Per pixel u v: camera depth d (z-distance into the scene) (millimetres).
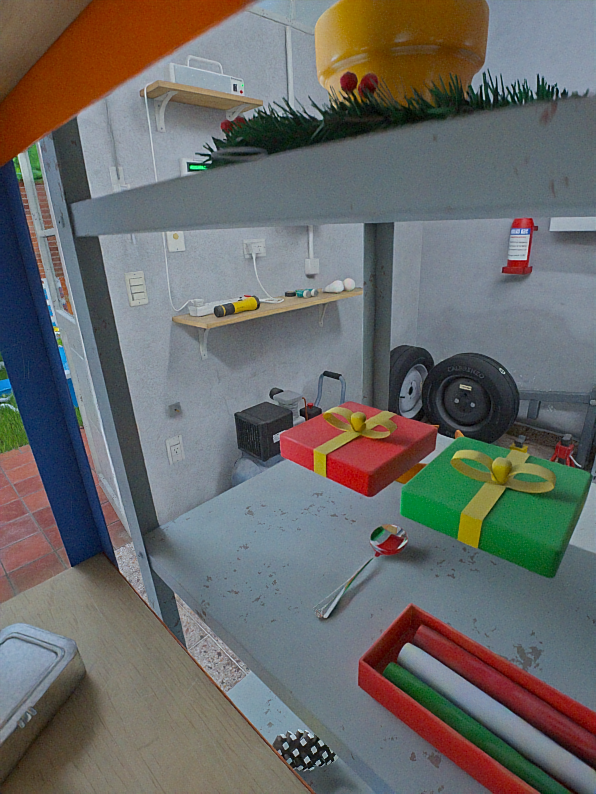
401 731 292
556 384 2400
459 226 2514
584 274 2137
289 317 2046
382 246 680
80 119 1225
